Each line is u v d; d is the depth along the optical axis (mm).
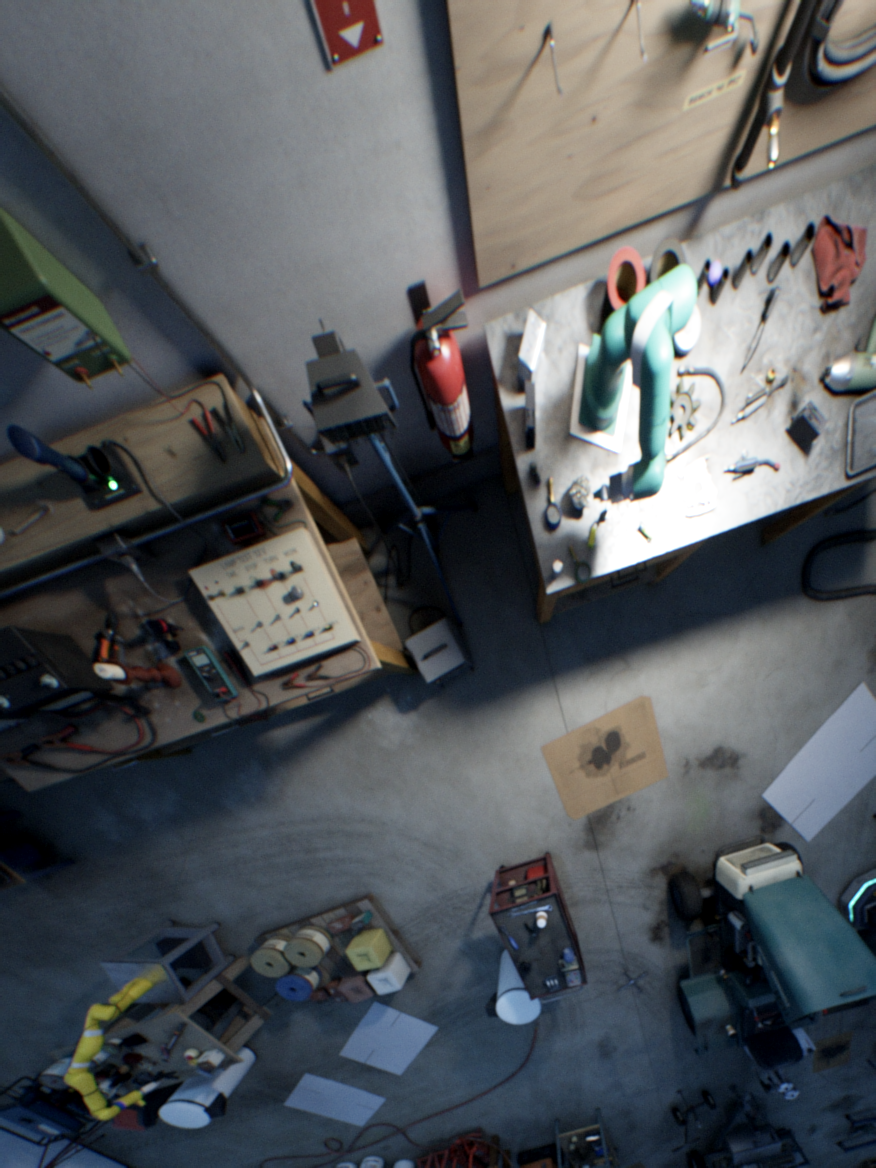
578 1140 4943
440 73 674
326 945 2911
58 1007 3193
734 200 1032
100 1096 2359
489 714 2383
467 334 1146
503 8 619
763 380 1218
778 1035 3249
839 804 2992
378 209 817
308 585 1321
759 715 2569
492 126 740
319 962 3112
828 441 1310
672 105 795
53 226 696
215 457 1067
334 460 1369
